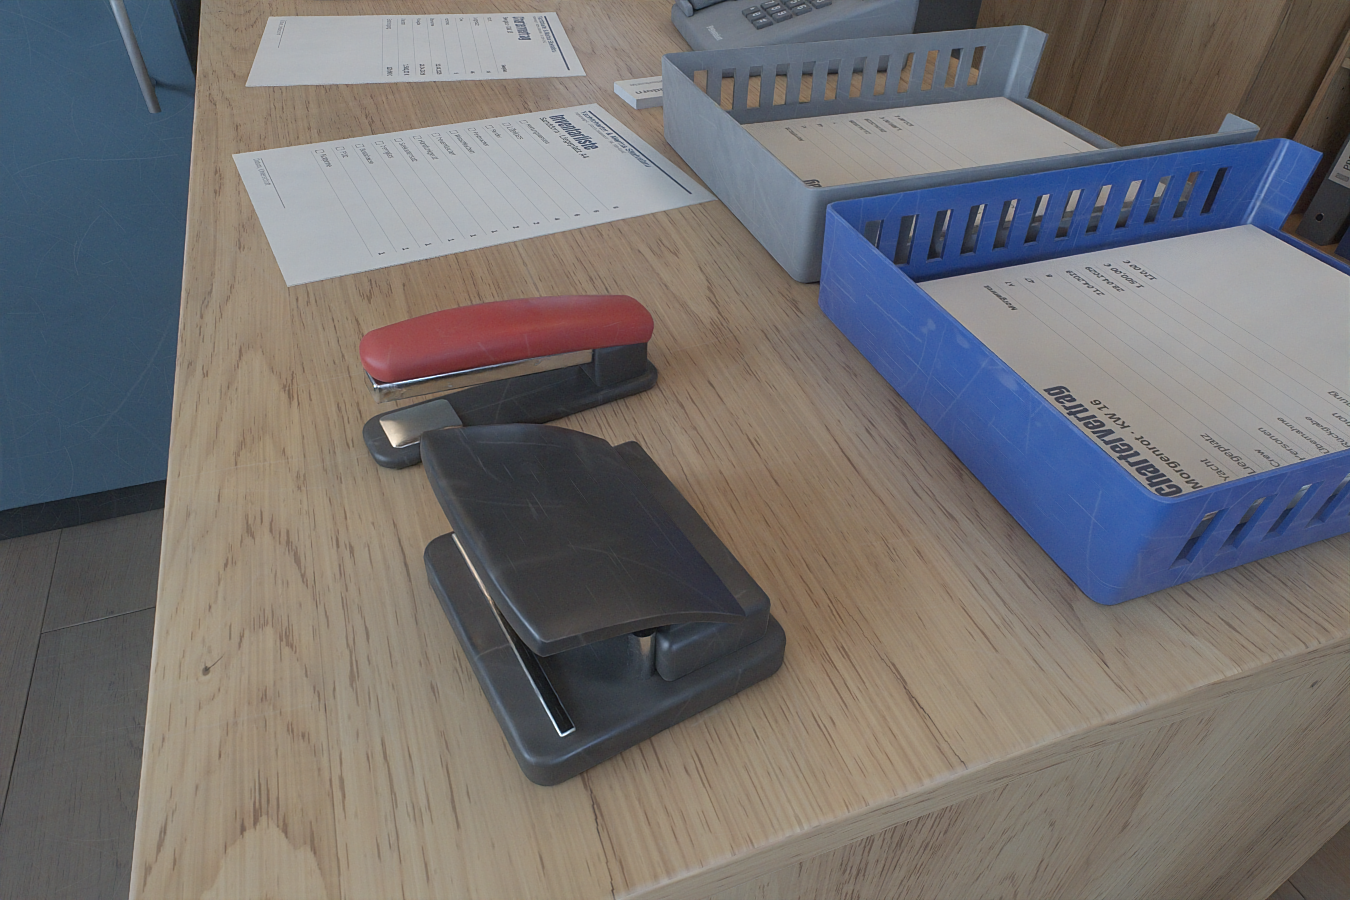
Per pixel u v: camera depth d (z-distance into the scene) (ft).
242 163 2.140
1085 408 1.436
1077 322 1.638
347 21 3.044
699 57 2.277
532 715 0.969
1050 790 1.241
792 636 1.129
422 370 1.261
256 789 0.949
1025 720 1.050
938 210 1.717
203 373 1.504
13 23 3.064
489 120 2.421
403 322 1.303
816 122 2.400
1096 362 1.539
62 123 3.287
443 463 0.996
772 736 1.020
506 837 0.919
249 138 2.263
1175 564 1.173
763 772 0.985
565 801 0.951
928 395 1.437
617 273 1.820
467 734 1.007
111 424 4.064
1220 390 1.489
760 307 1.740
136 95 3.312
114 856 3.277
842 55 2.417
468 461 1.010
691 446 1.408
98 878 3.217
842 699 1.061
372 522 1.254
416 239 1.889
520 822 0.932
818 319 1.715
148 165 3.467
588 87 2.662
